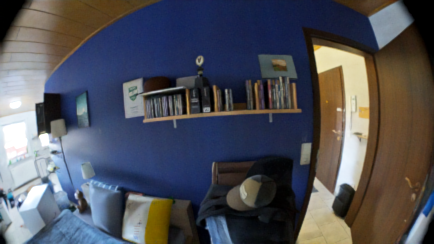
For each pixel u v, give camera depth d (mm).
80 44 989
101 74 1054
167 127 1055
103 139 1191
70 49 977
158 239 795
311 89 843
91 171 1228
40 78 1067
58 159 1519
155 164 1139
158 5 847
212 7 810
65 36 696
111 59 1009
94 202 883
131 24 913
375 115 787
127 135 1129
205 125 1010
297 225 1060
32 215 455
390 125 547
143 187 1218
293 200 740
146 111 880
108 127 1151
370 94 816
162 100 851
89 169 1205
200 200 1147
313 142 901
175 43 914
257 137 974
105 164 1255
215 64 913
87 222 911
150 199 985
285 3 709
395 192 377
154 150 1113
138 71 998
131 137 1126
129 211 895
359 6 438
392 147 513
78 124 1222
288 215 637
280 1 712
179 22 871
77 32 770
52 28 442
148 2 813
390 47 309
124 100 1051
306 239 1152
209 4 806
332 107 1789
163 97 851
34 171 2149
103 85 1073
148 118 887
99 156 1251
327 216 1372
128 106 1063
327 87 1841
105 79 1058
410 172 247
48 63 902
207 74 935
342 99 1496
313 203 1729
